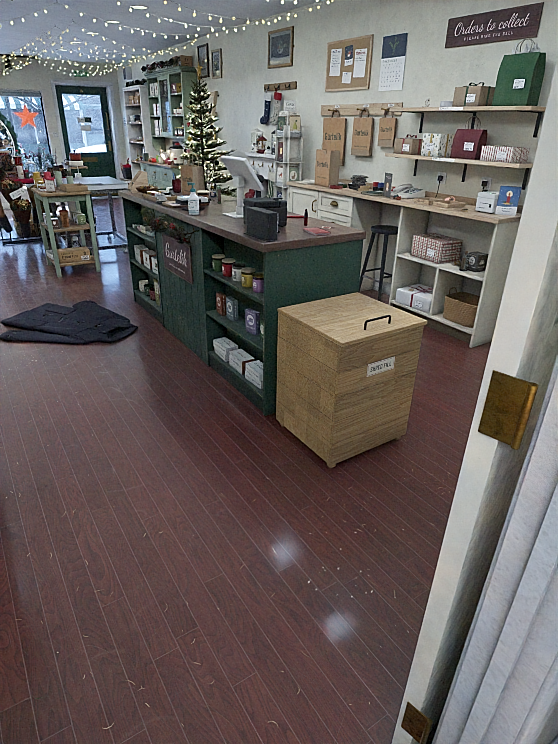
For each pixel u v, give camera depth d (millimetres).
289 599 1579
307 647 1432
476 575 914
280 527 1865
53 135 8981
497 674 775
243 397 2751
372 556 1745
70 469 2151
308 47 4598
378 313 2178
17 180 6155
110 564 1690
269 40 5042
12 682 1319
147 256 3703
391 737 1218
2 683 1316
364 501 2003
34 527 1837
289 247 2223
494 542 1002
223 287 2918
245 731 1226
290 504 1980
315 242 2294
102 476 2113
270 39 5032
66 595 1574
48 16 5071
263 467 2191
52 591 1586
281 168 4906
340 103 4424
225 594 1592
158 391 2794
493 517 840
